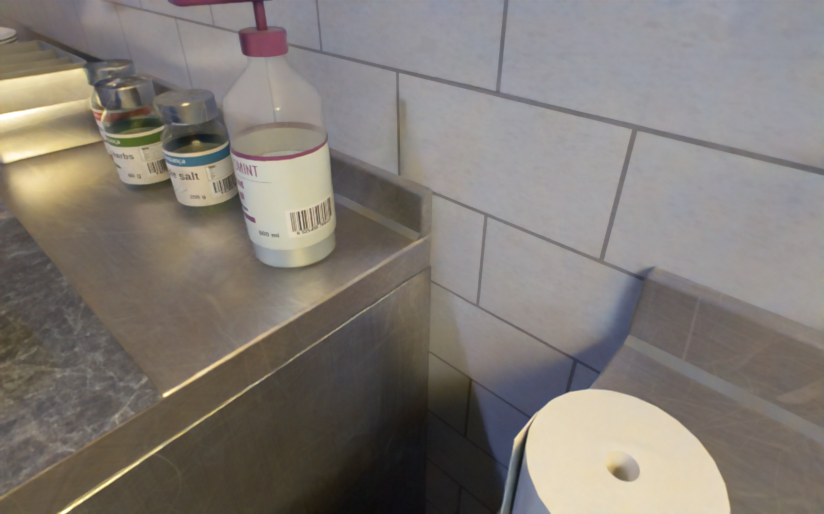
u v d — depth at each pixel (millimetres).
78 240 459
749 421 298
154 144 520
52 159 617
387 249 453
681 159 295
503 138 376
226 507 394
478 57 362
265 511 437
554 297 406
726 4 250
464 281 475
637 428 200
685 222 309
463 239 452
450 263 478
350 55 454
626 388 318
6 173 581
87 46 940
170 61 719
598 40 300
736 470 270
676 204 308
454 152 416
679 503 174
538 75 336
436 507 722
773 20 240
